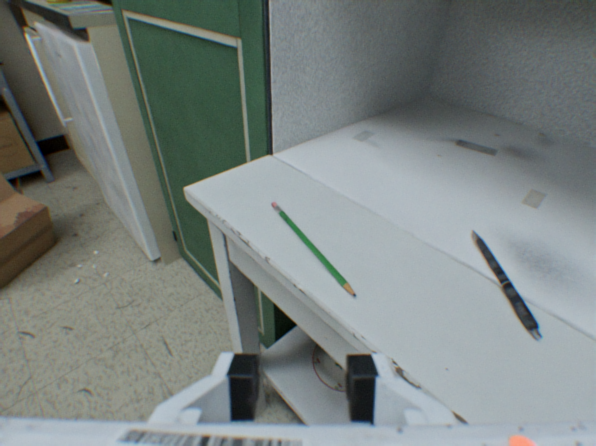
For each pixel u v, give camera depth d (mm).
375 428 76
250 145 601
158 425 77
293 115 521
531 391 249
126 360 1035
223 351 1073
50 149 2085
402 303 313
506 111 690
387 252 369
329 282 331
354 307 308
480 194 459
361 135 603
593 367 265
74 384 967
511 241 381
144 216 1200
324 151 547
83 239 1472
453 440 71
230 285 550
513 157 556
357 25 522
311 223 405
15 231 1180
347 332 293
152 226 1227
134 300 1218
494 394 247
